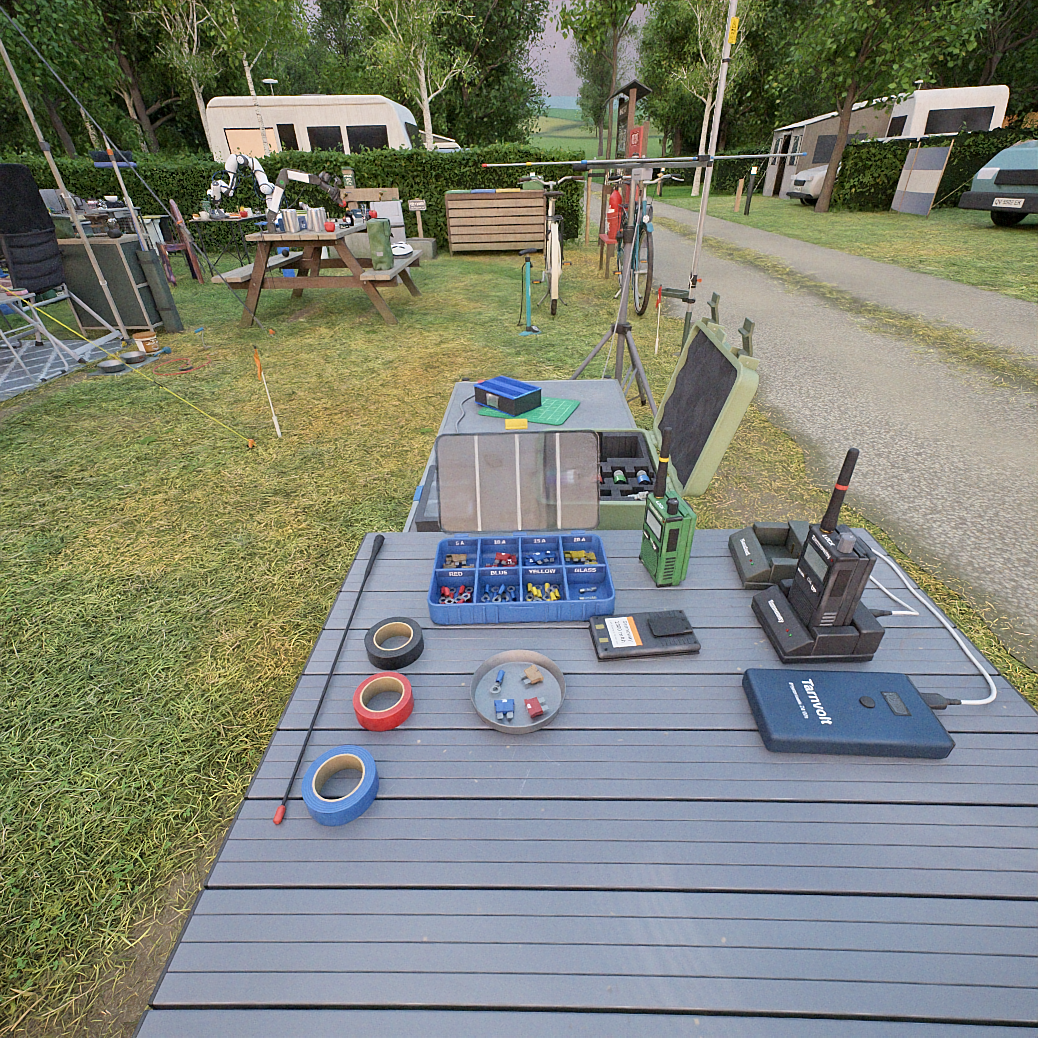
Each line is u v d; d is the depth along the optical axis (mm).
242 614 1694
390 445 2711
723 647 573
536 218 8070
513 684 536
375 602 646
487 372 3652
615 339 4263
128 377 3692
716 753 471
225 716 1358
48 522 2177
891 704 481
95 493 2358
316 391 3394
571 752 475
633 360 2728
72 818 1173
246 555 1945
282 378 3620
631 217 2247
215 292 6226
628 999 336
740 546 683
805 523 683
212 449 2708
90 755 1297
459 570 645
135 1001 913
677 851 405
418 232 8744
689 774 456
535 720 501
